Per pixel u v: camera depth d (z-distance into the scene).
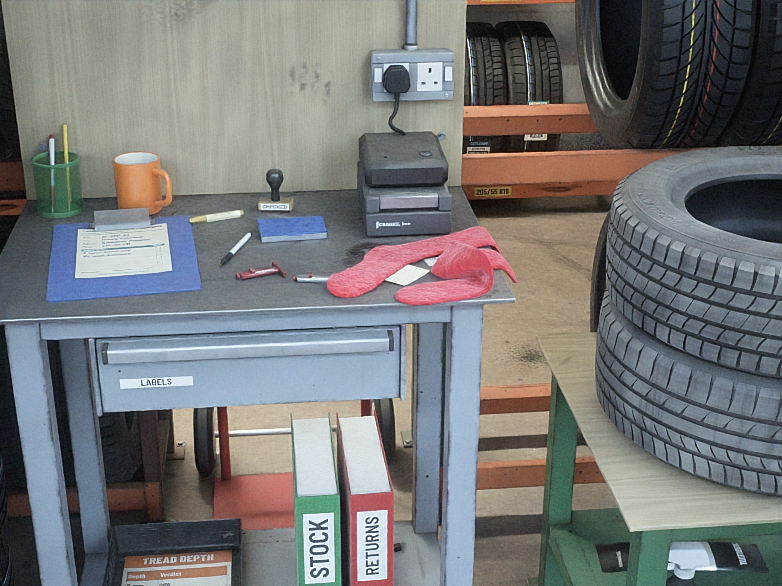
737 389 1.819
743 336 1.783
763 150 2.205
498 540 2.776
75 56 2.081
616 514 2.538
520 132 2.834
